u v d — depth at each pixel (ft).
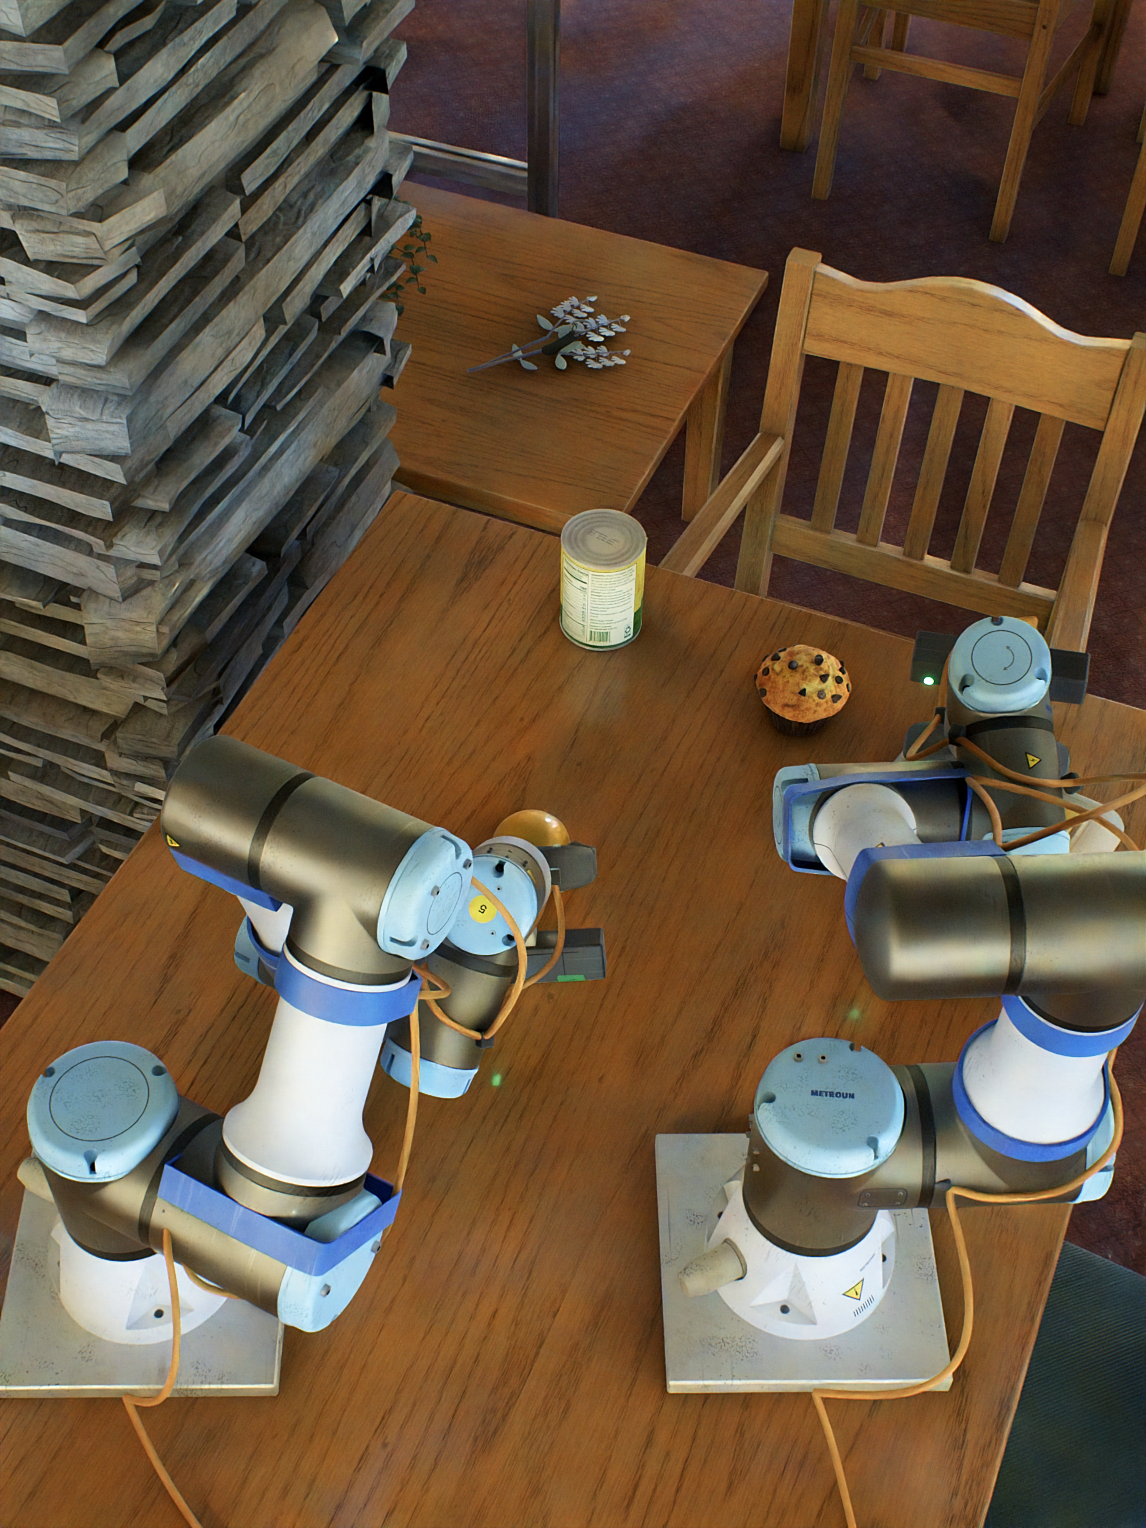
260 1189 3.713
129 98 4.660
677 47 12.737
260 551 6.380
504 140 11.988
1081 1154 3.915
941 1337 4.291
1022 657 4.050
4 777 6.717
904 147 11.988
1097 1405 5.196
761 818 5.328
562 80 12.453
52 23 4.345
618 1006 4.919
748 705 5.603
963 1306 4.400
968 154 11.944
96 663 5.886
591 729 5.535
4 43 4.314
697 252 11.237
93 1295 4.172
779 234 11.364
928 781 4.017
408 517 6.112
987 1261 4.473
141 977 4.960
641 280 8.720
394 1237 4.495
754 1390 4.249
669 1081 4.777
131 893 5.134
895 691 5.646
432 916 3.575
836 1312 4.222
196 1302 4.231
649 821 5.316
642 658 5.721
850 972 4.996
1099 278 11.112
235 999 4.919
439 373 8.266
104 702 6.215
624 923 5.089
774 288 11.016
